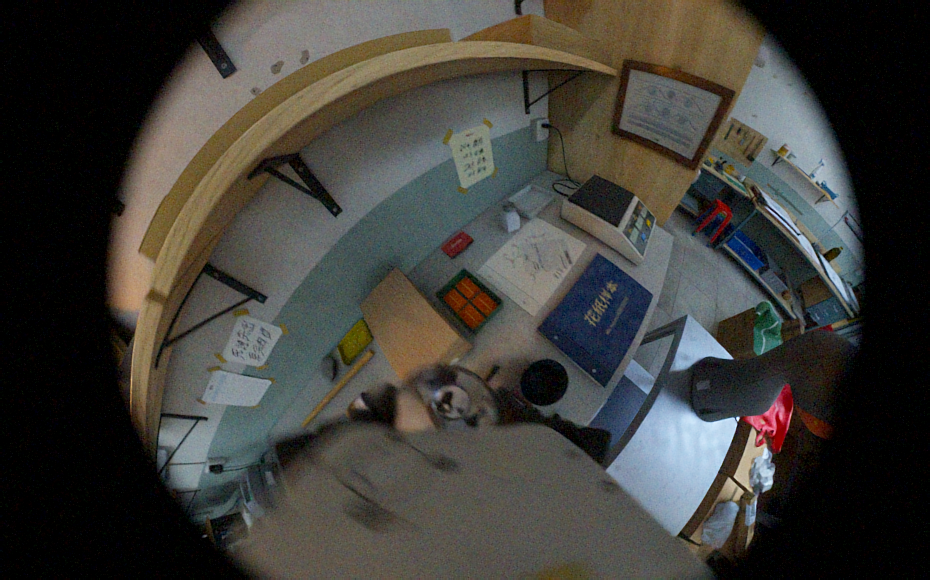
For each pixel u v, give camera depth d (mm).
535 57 120
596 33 155
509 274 493
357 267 411
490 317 423
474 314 445
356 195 306
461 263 541
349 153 238
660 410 300
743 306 773
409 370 297
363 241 386
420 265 567
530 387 342
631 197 457
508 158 553
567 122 481
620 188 486
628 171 454
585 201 470
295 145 106
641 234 420
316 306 358
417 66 79
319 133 151
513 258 516
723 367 218
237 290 161
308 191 162
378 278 487
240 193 67
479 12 133
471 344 395
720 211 882
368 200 335
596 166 545
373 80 69
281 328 284
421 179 401
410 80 125
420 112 275
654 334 579
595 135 447
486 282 495
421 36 60
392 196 375
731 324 675
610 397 741
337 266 362
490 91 326
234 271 149
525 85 354
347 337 471
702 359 313
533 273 482
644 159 374
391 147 292
